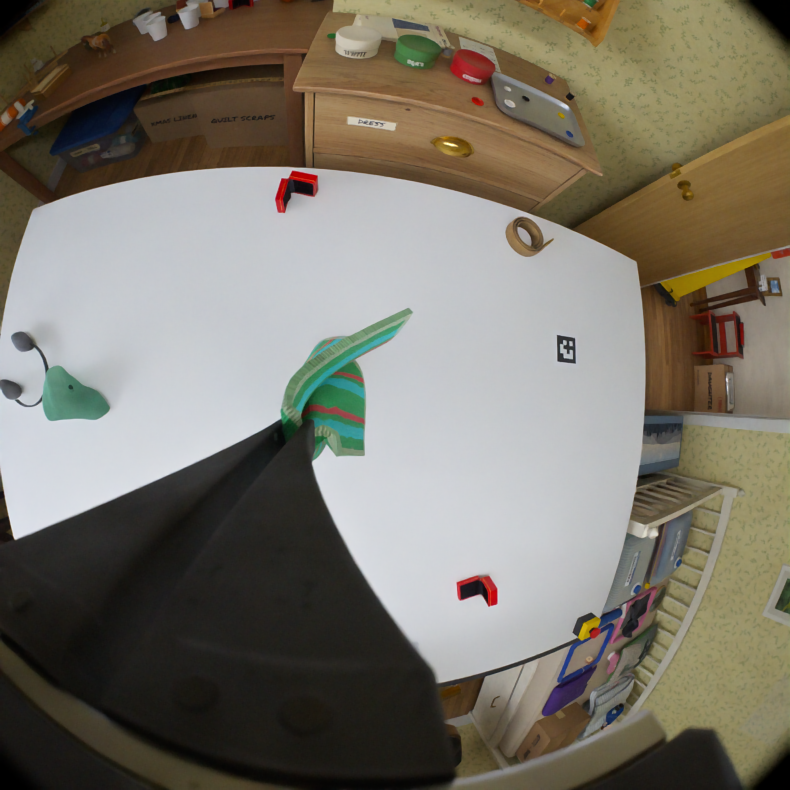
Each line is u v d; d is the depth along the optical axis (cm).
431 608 61.9
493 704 128.0
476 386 62.8
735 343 163.0
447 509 62.0
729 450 98.2
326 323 56.4
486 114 43.2
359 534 58.2
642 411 75.5
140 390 48.7
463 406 62.2
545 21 31.3
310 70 35.9
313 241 55.4
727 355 164.6
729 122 29.3
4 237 61.0
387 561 59.5
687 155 56.3
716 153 40.1
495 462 64.1
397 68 39.3
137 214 46.6
